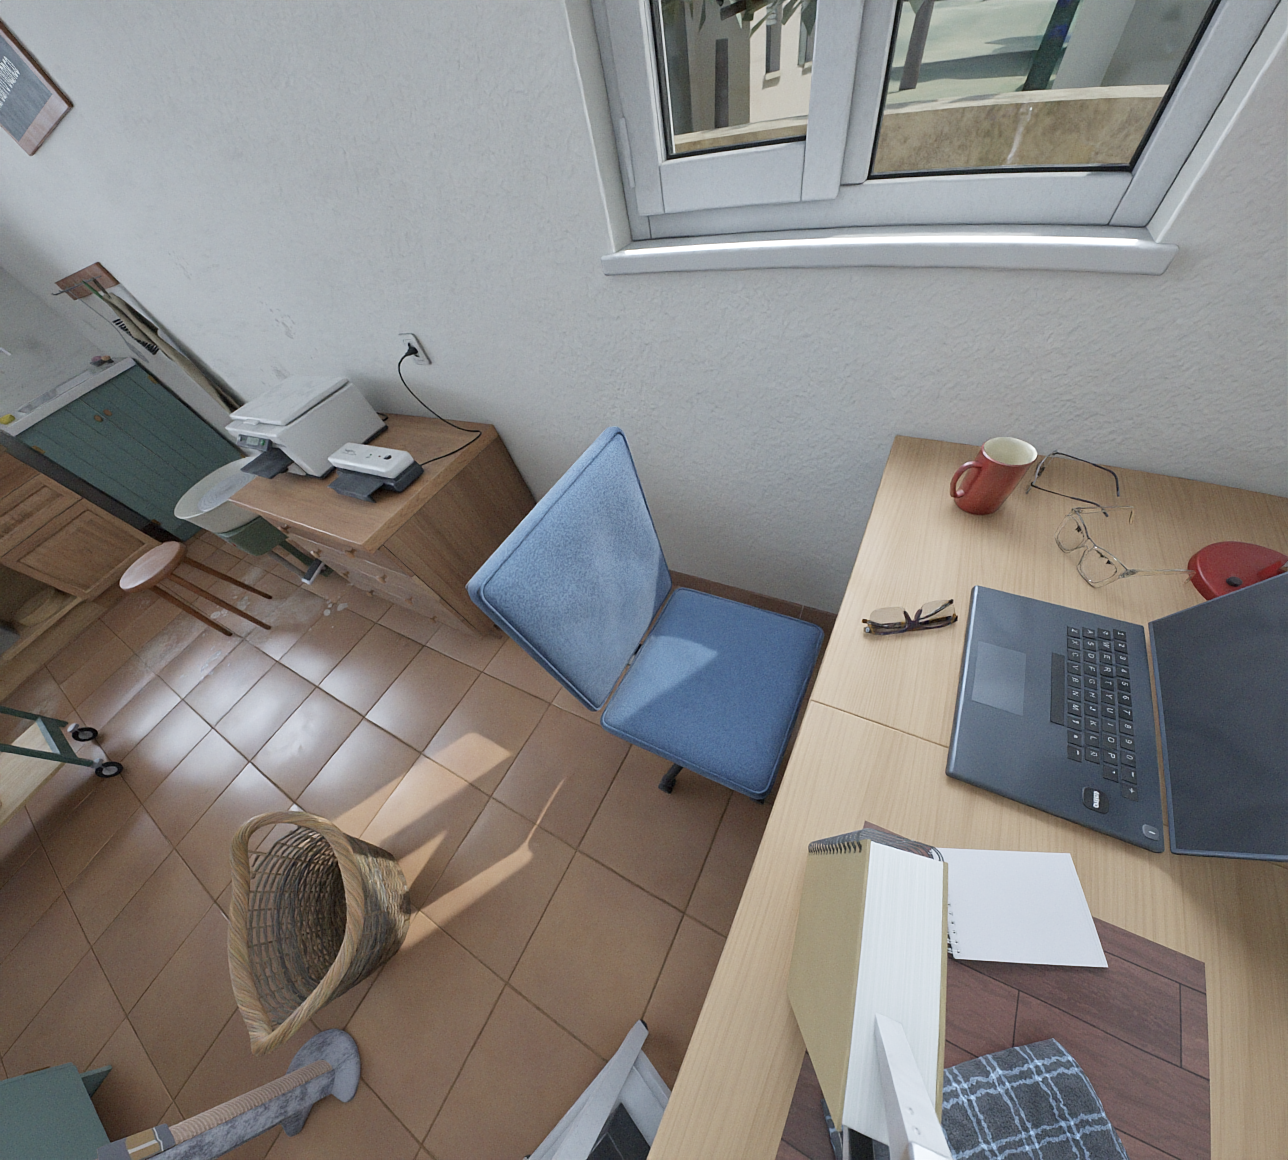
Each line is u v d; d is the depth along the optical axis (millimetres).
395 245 862
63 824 1476
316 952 1022
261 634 1875
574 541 595
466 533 1295
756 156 549
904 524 626
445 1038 952
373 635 1739
